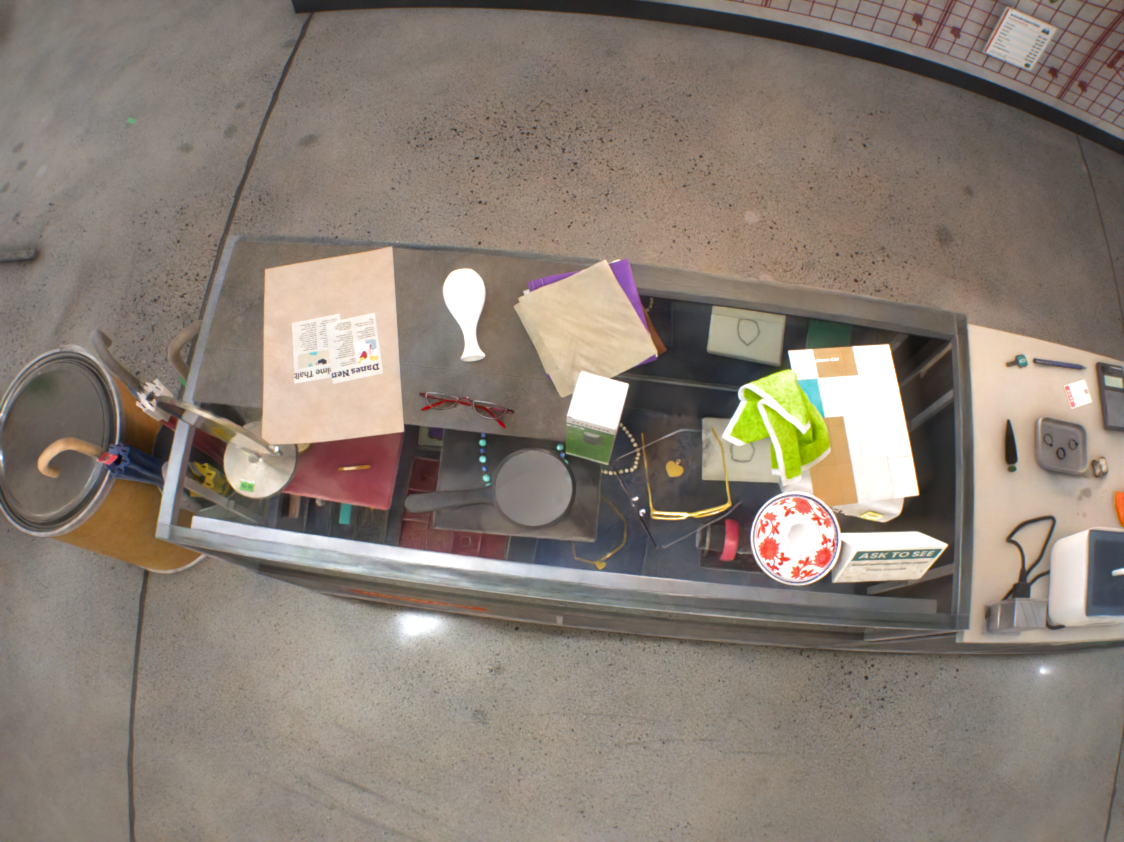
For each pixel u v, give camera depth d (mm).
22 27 2722
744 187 2341
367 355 1170
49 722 1925
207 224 2331
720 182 2345
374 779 1918
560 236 2297
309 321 1186
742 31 2501
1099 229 2340
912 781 1892
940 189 2354
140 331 2240
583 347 1154
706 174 2352
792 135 2396
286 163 2382
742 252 2283
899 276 2267
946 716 1936
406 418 1146
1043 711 1922
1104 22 1837
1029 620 1024
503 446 1336
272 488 1112
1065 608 1054
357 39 2520
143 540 1733
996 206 2344
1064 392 1217
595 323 1163
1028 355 1234
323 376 1163
